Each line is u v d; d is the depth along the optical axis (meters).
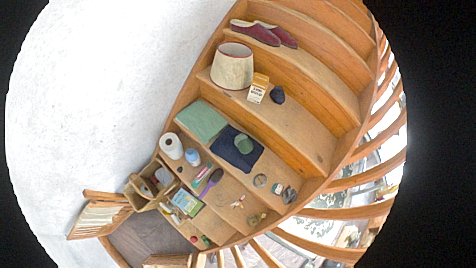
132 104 0.486
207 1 0.362
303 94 0.467
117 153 0.571
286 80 0.497
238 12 0.481
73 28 0.114
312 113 0.482
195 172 0.774
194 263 0.596
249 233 0.565
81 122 0.317
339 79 0.357
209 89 0.671
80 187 0.419
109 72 0.317
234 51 0.561
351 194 0.846
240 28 0.463
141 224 1.039
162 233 1.003
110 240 0.859
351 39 0.211
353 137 0.275
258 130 0.595
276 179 0.545
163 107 0.657
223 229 0.738
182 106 0.726
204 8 0.387
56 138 0.230
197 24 0.438
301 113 0.493
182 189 0.835
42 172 0.168
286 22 0.406
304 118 0.480
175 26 0.380
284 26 0.434
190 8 0.351
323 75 0.356
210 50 0.575
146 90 0.500
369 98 0.192
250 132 0.663
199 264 0.586
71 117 0.269
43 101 0.136
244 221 0.611
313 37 0.353
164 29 0.359
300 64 0.380
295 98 0.520
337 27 0.248
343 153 0.309
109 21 0.196
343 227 0.615
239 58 0.436
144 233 0.986
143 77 0.446
